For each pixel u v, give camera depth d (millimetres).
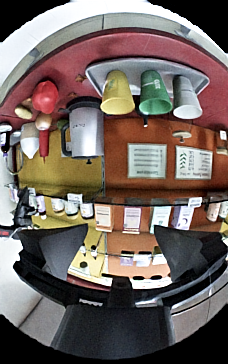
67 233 78
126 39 73
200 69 71
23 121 330
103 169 566
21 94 158
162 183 506
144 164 505
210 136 375
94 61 133
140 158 505
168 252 72
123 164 538
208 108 196
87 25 68
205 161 409
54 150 621
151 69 142
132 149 507
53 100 189
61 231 73
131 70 158
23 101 195
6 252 512
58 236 66
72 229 86
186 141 433
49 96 167
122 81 163
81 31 78
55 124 484
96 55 116
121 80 162
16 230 328
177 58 81
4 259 445
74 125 315
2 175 627
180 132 289
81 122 307
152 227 374
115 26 64
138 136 495
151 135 478
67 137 584
